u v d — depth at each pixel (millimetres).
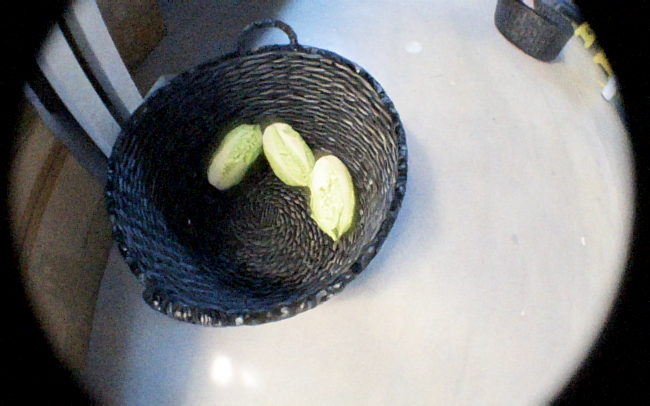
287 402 408
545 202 593
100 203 491
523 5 752
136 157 409
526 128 715
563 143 696
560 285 483
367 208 505
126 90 465
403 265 534
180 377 417
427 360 441
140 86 809
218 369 434
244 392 414
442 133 690
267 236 552
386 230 301
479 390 395
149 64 873
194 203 579
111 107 771
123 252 289
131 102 492
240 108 563
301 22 950
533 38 839
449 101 749
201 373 426
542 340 426
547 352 408
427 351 450
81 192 427
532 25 789
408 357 447
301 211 580
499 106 753
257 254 536
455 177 628
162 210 477
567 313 445
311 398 413
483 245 547
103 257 507
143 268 299
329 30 918
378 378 430
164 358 433
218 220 566
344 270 303
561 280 489
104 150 467
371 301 503
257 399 408
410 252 546
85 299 430
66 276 376
